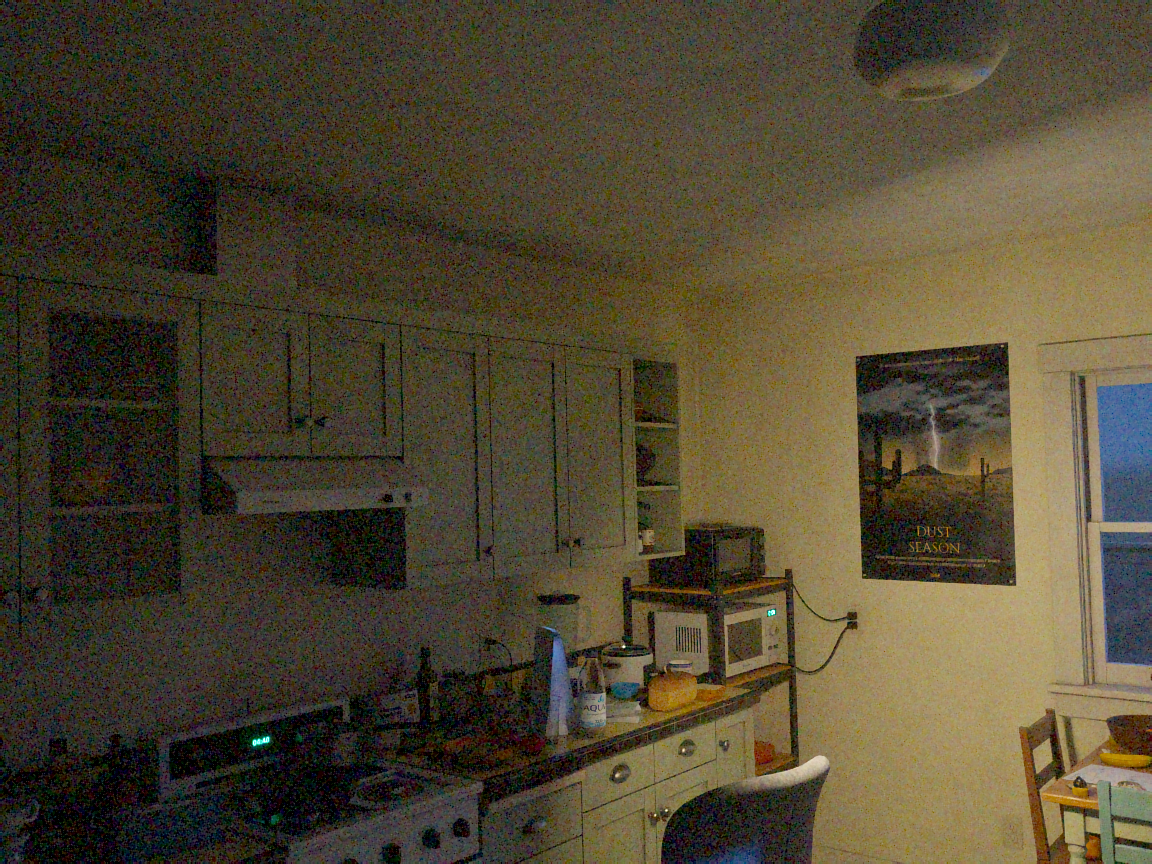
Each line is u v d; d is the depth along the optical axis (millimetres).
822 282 4477
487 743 3027
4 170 2564
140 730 2762
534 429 3501
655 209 3340
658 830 3443
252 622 3031
